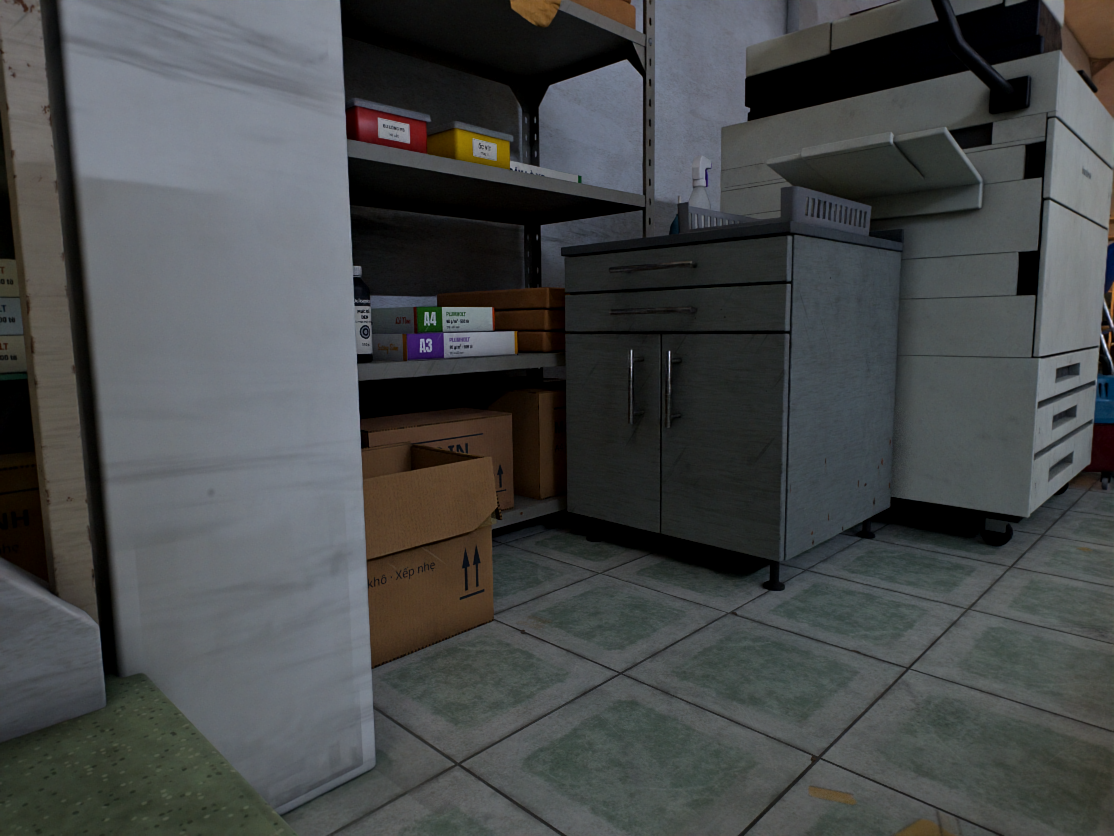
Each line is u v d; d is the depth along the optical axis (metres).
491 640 1.168
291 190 0.709
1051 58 1.417
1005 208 1.495
